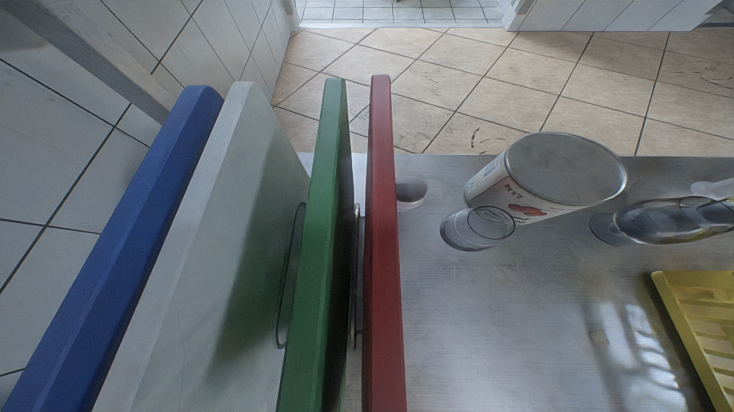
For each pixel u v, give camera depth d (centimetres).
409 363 34.2
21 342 26.1
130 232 13.0
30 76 26.2
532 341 35.3
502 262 40.8
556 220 44.3
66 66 29.4
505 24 115.3
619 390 32.5
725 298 36.7
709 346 33.8
